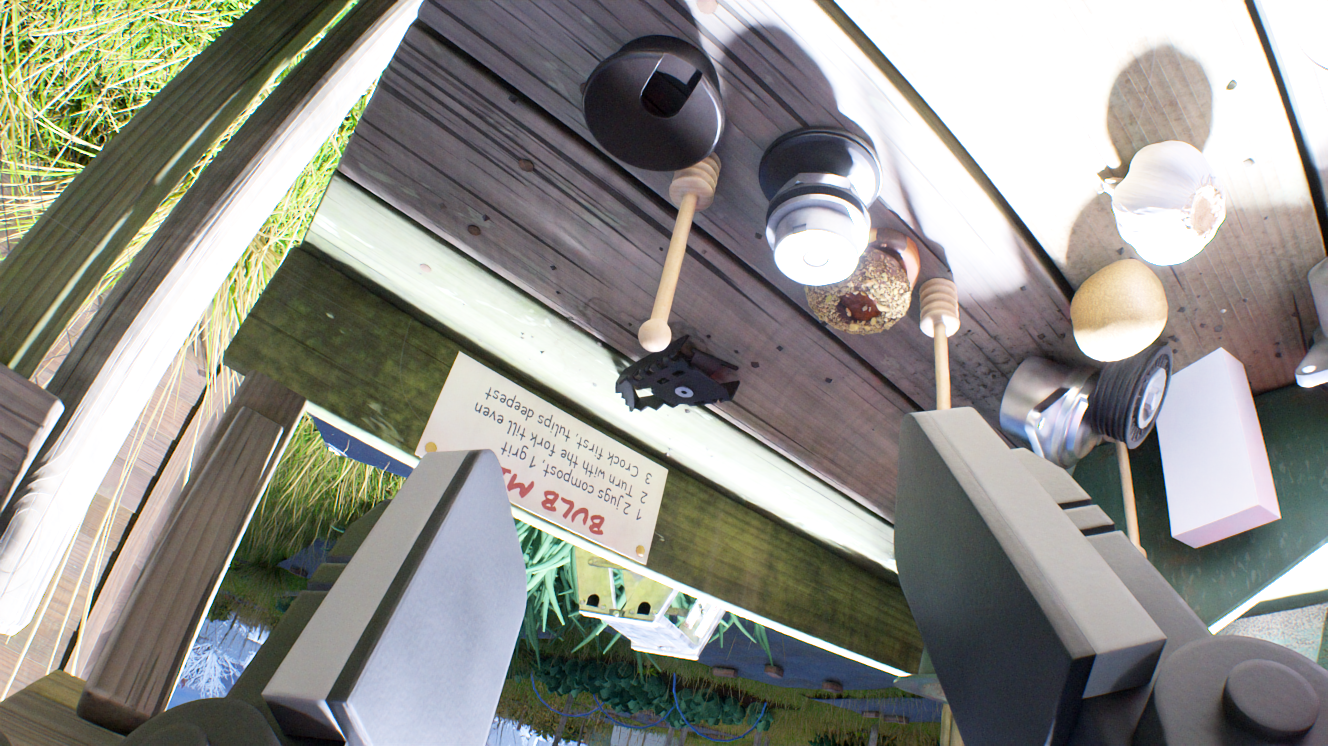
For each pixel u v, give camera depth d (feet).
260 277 6.064
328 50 1.936
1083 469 1.352
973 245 1.020
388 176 1.195
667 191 1.085
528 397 1.698
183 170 1.344
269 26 1.495
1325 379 0.736
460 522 0.194
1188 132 0.749
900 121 0.874
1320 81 0.622
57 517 1.155
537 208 1.186
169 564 0.792
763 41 0.826
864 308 1.067
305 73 1.864
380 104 1.051
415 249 1.362
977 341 1.205
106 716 0.582
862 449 1.632
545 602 8.766
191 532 0.869
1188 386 1.089
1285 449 0.984
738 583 1.934
